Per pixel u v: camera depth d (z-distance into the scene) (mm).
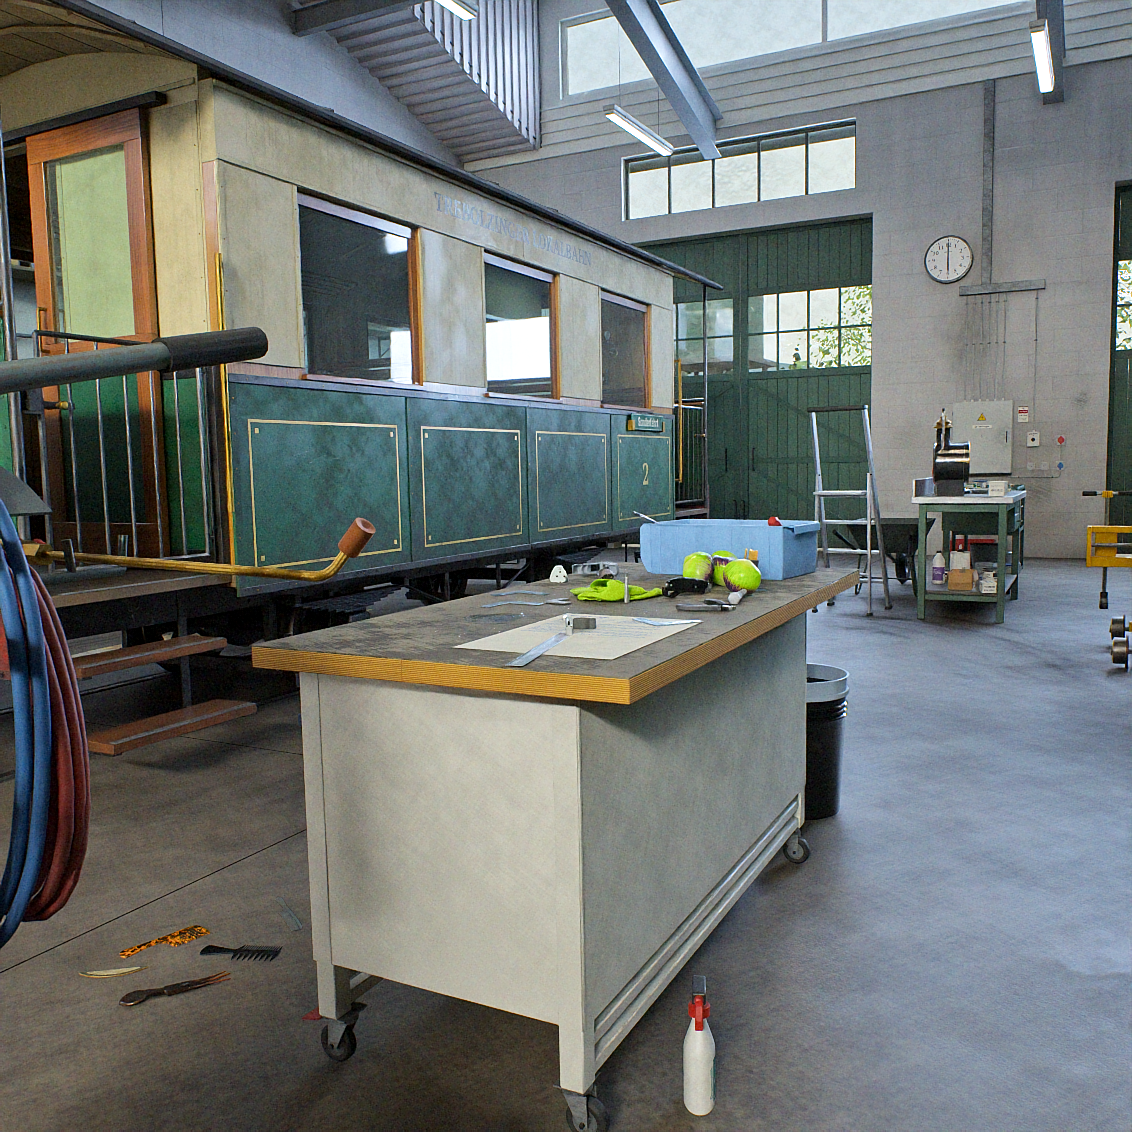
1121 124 10601
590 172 13437
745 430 13095
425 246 5189
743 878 2427
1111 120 10639
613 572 2736
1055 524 11277
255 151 4136
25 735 929
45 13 3713
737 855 2328
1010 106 11066
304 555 4467
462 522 5568
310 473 4485
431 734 1717
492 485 5831
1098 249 10816
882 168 11744
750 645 2367
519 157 13844
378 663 1666
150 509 4248
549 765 1615
